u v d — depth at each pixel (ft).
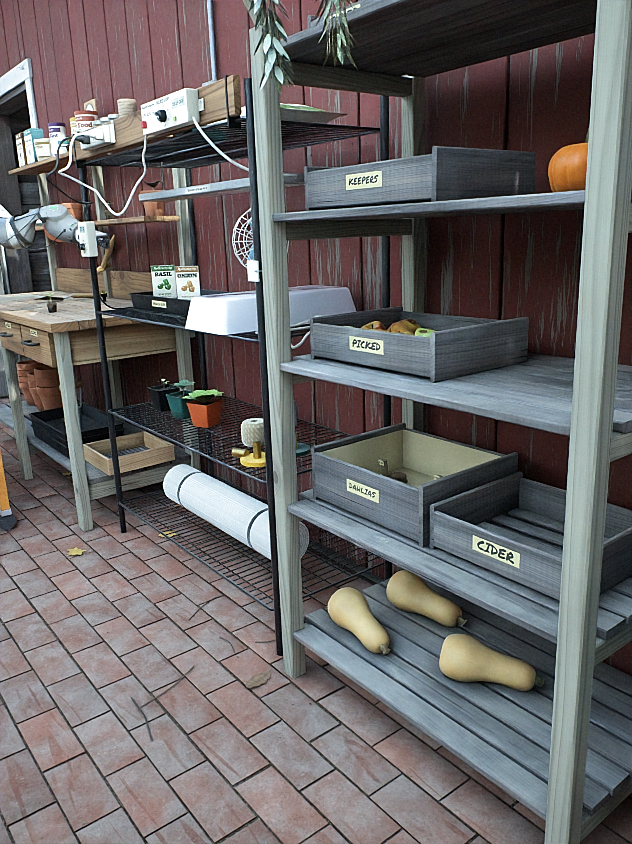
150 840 4.527
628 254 4.792
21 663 6.482
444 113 5.804
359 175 4.681
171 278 8.097
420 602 6.046
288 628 6.000
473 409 3.918
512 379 4.524
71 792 4.948
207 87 5.478
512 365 4.959
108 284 11.757
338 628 6.024
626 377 4.447
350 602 5.880
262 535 7.128
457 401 4.012
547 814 4.022
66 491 10.878
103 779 5.074
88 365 13.859
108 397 8.777
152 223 10.460
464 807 4.691
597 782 4.294
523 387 4.283
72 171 12.596
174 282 8.116
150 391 8.647
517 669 5.073
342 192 4.849
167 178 9.811
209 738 5.426
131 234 11.115
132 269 11.335
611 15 2.898
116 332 9.306
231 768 5.112
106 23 10.423
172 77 9.189
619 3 2.864
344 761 5.141
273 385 5.469
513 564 4.252
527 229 5.387
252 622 7.029
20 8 13.146
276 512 5.795
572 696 3.720
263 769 5.111
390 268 6.644
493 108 5.424
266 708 5.742
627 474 5.102
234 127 5.363
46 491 10.911
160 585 7.838
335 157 6.965
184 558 8.469
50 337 8.820
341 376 4.815
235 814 4.704
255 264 5.491
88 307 10.371
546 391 4.160
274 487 5.745
